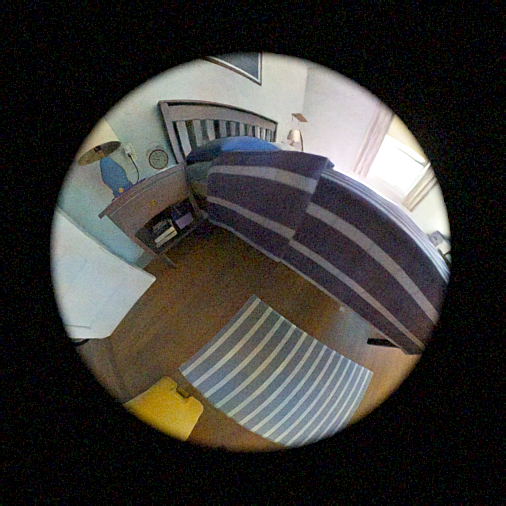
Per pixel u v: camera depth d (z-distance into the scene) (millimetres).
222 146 276
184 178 358
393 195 579
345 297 227
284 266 657
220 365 317
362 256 148
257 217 247
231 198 275
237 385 251
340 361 259
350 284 195
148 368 211
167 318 439
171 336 379
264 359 342
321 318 445
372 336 281
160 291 536
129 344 259
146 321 396
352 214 133
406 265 66
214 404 164
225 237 814
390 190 585
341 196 136
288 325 442
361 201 116
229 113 354
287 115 639
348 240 161
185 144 375
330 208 159
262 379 273
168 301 504
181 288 564
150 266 649
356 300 196
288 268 648
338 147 825
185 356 324
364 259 146
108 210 141
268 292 561
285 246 245
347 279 197
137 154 220
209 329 435
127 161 198
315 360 302
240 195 244
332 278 234
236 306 517
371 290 149
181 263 673
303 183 147
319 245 220
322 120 622
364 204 113
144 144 211
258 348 379
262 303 521
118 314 311
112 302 270
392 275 97
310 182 140
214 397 193
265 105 424
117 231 344
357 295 187
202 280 603
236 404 176
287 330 427
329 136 777
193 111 225
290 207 184
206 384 238
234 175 227
